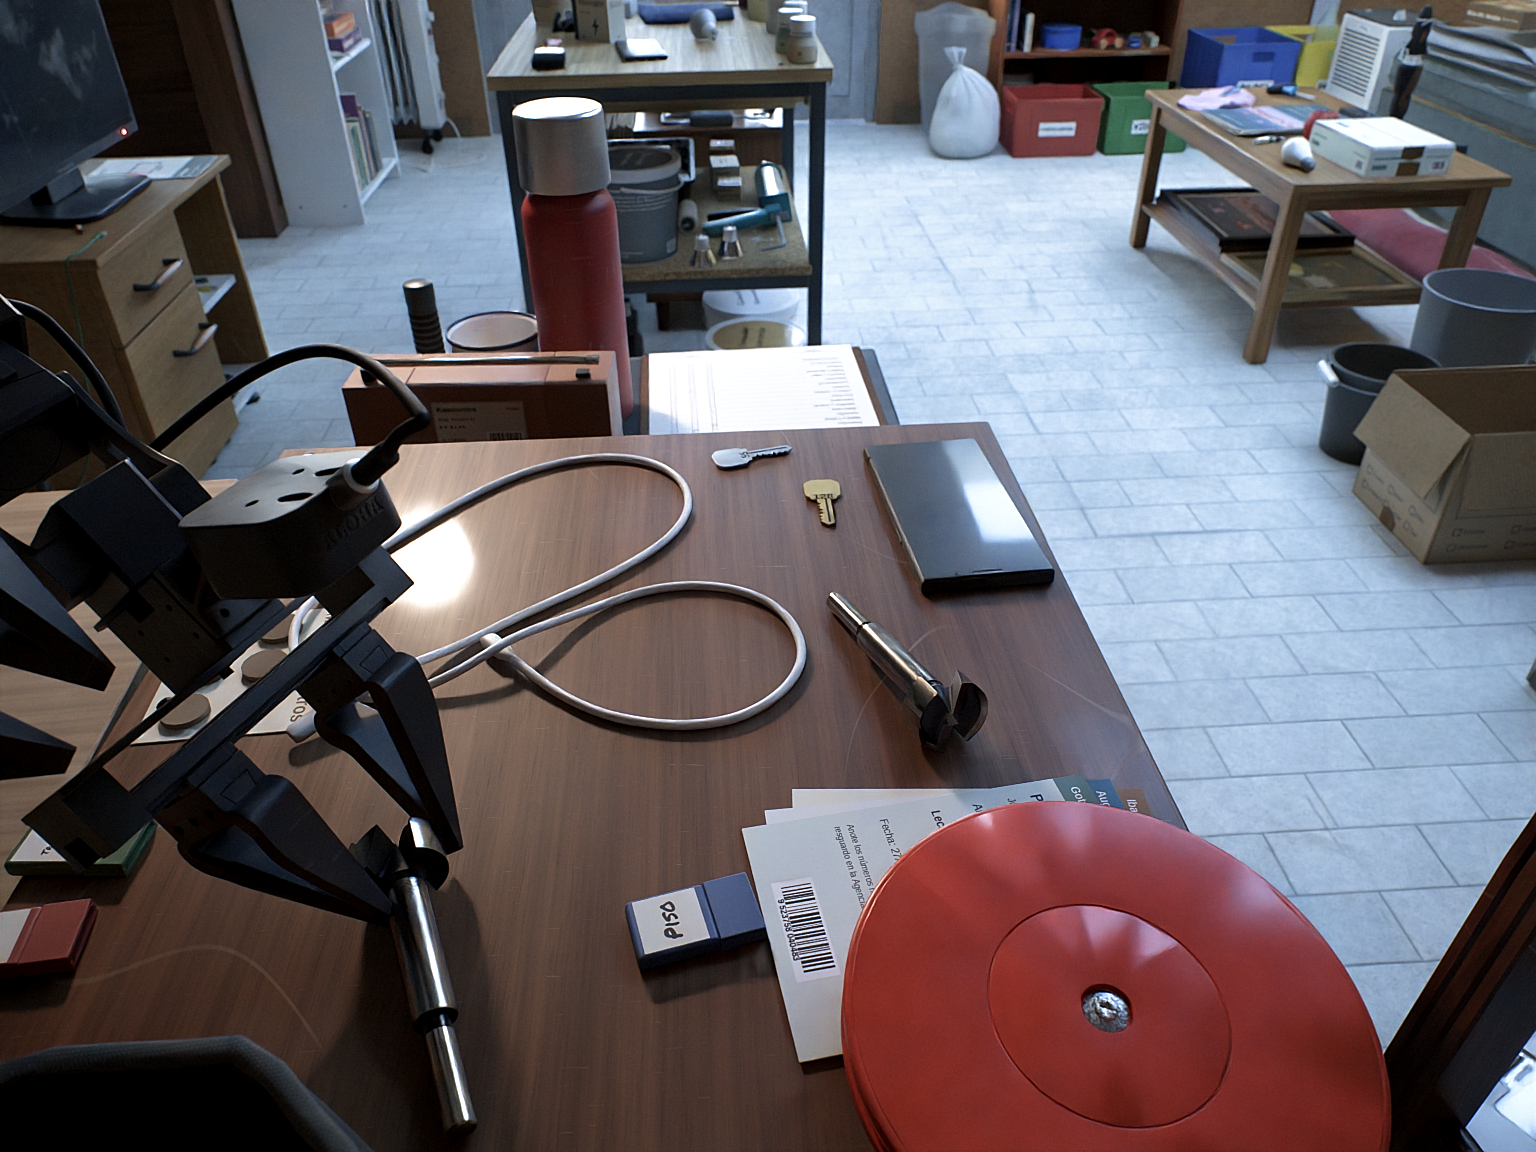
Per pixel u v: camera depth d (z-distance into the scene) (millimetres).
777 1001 394
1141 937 377
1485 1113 819
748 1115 360
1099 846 405
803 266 1942
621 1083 369
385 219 3613
